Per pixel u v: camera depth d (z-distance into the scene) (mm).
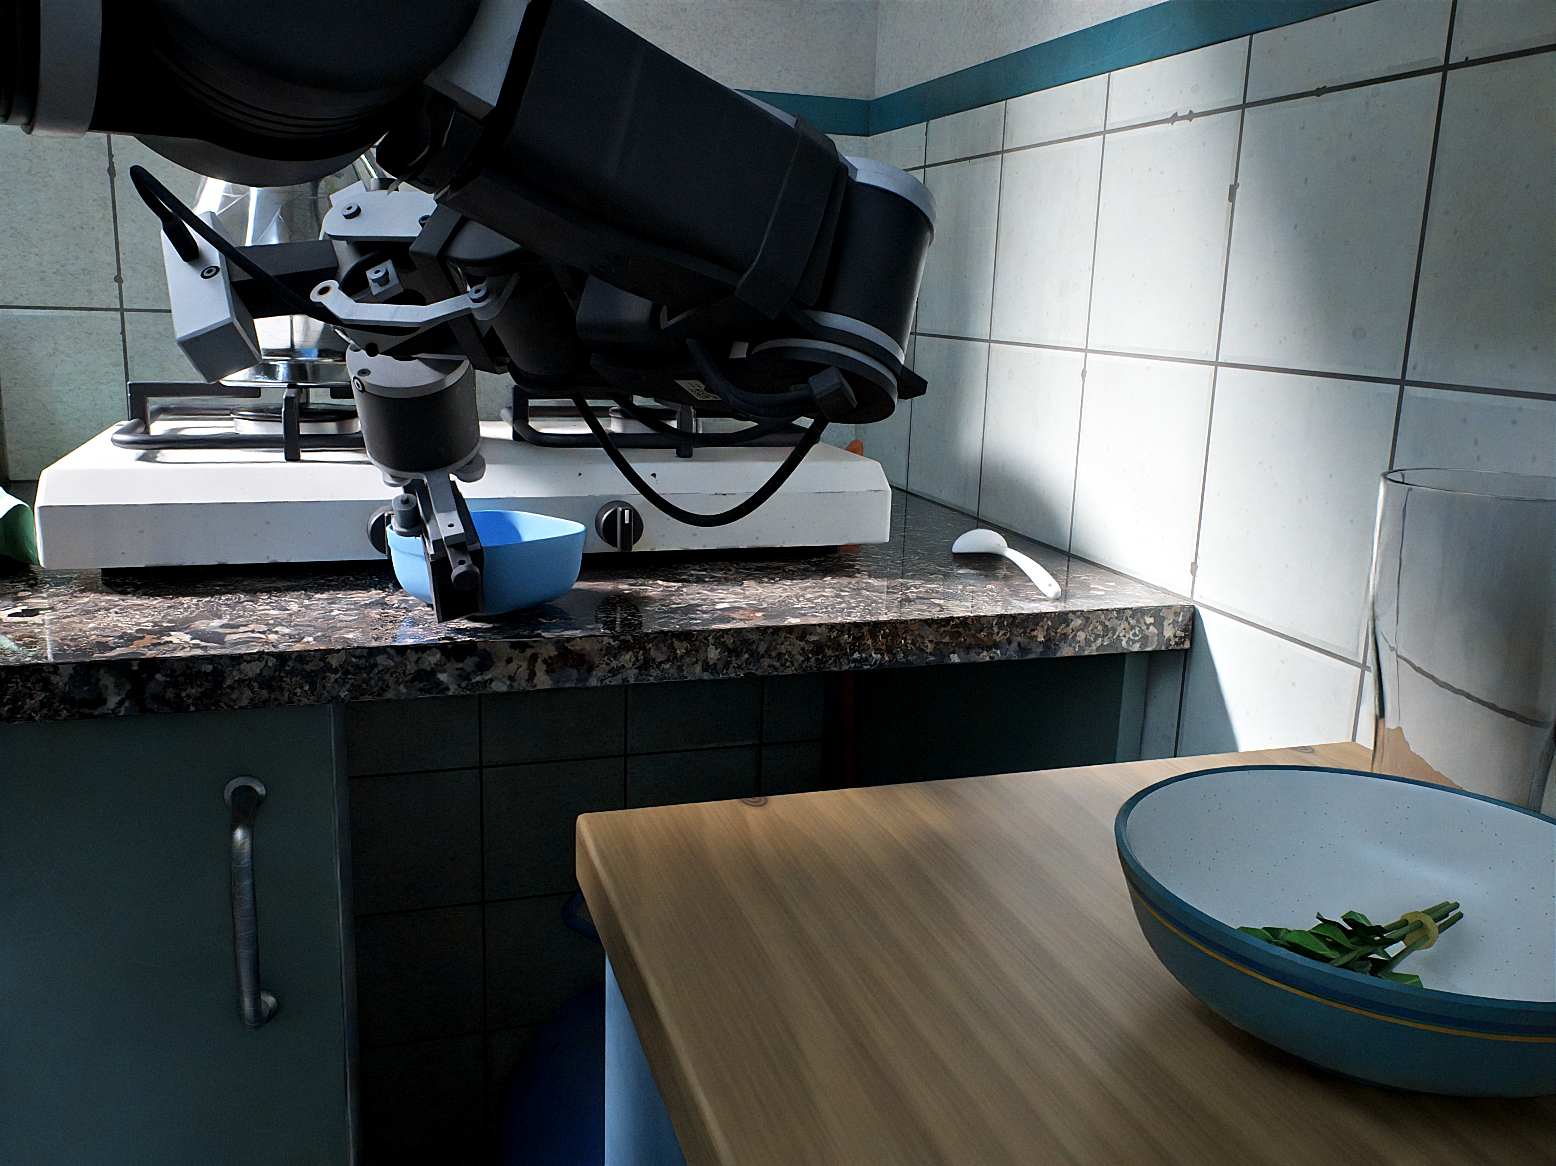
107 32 352
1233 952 357
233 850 663
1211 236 790
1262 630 759
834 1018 408
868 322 461
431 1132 1385
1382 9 654
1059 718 940
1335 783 482
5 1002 681
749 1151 344
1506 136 588
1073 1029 407
